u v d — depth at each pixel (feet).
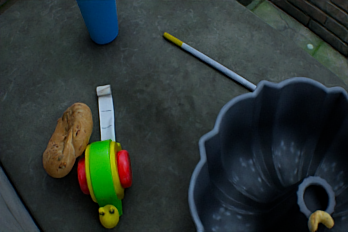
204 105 1.625
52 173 1.325
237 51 1.776
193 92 1.663
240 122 1.335
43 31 1.917
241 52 1.772
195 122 1.583
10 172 1.495
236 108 1.266
